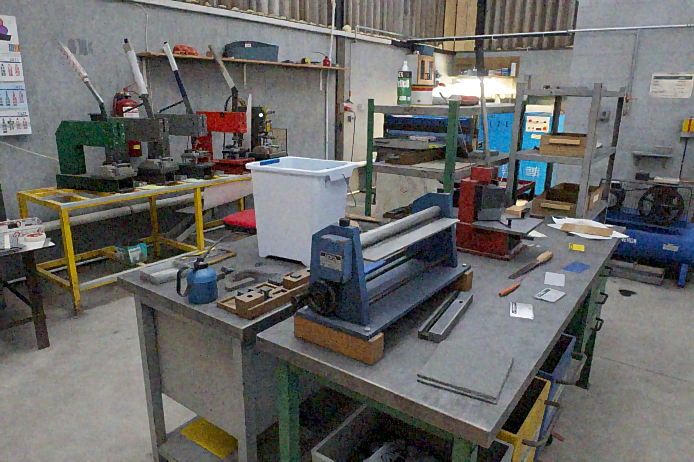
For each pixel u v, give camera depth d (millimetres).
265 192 1682
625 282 3897
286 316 1372
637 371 2620
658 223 3825
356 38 6387
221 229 5251
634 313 3333
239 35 5013
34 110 3597
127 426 2135
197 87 4715
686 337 3000
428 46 7759
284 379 1224
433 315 1275
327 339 1135
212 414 1540
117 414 2213
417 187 4290
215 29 4764
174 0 4356
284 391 1234
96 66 3906
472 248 1853
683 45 3823
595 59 4212
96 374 2525
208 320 1315
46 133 3692
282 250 1716
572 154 2459
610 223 4057
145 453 1976
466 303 1354
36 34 3517
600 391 2438
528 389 1683
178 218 4802
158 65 4344
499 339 1197
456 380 1004
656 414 2260
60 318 3140
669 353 2809
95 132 3306
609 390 2447
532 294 1473
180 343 1563
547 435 1424
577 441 2079
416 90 2396
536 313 1343
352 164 1725
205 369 1508
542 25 8165
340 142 6681
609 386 2481
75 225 3994
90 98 3913
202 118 3876
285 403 1242
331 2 6155
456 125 2077
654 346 2888
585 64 4266
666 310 3385
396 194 4434
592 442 2073
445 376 1018
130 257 3529
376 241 1188
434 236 1496
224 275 1567
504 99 8720
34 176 3676
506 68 8401
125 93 4022
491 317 1316
